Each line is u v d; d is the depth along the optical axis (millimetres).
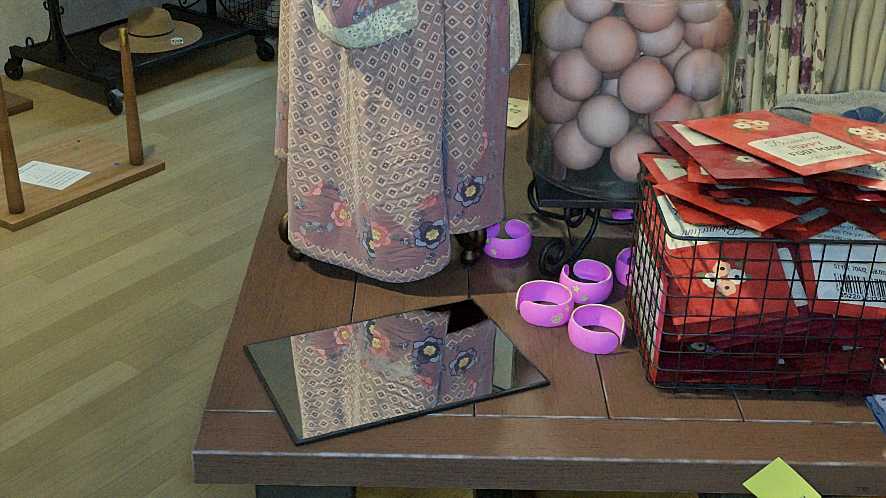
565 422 1295
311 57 1442
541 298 1530
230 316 2877
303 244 1553
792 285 1272
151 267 3088
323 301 1517
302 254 1609
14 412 2503
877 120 1935
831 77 2804
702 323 1312
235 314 1482
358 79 1406
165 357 2707
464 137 1466
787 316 1295
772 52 2719
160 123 3994
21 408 2516
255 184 3571
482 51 1440
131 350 2730
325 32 1380
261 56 4586
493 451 1245
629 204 1510
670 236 1251
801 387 1368
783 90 2754
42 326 2814
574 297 1525
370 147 1438
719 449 1259
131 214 3366
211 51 4695
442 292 1546
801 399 1346
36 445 2404
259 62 4589
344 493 1350
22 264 3085
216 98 4222
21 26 4390
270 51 4566
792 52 2715
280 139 1713
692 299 1312
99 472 2332
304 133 1484
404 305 1513
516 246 1624
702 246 1354
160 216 3359
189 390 2592
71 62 4157
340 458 1237
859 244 1355
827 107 2247
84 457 2373
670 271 1342
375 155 1442
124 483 2304
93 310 2886
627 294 1509
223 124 4001
